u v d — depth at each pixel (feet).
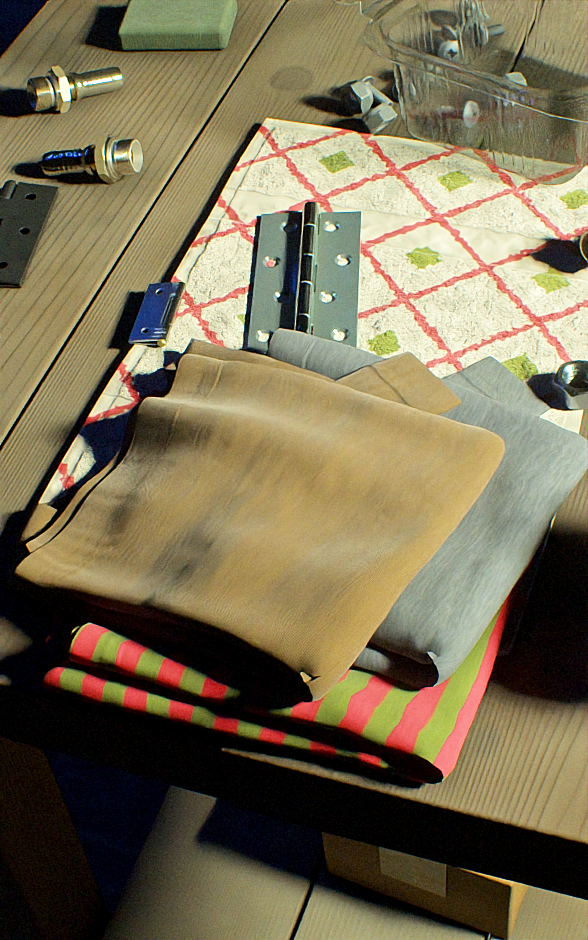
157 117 2.786
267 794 1.938
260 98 2.797
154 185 2.650
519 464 2.053
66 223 2.602
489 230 2.471
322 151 2.647
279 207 2.554
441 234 2.473
